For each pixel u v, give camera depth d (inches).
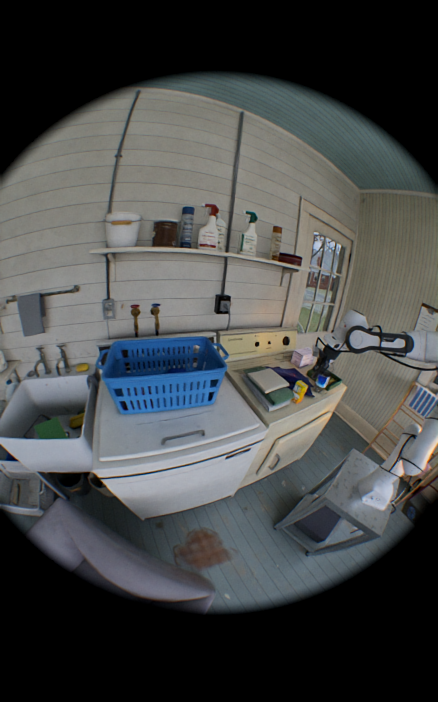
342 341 24.92
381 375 56.12
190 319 46.98
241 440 25.19
